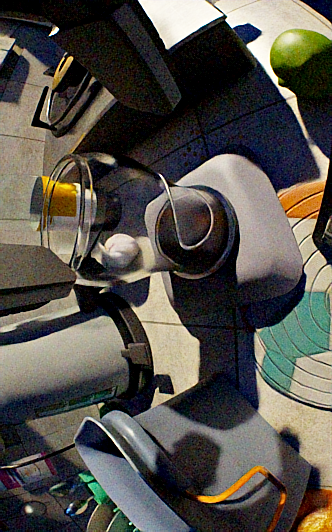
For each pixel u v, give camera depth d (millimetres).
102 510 262
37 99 368
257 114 147
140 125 205
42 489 261
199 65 124
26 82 339
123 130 209
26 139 358
